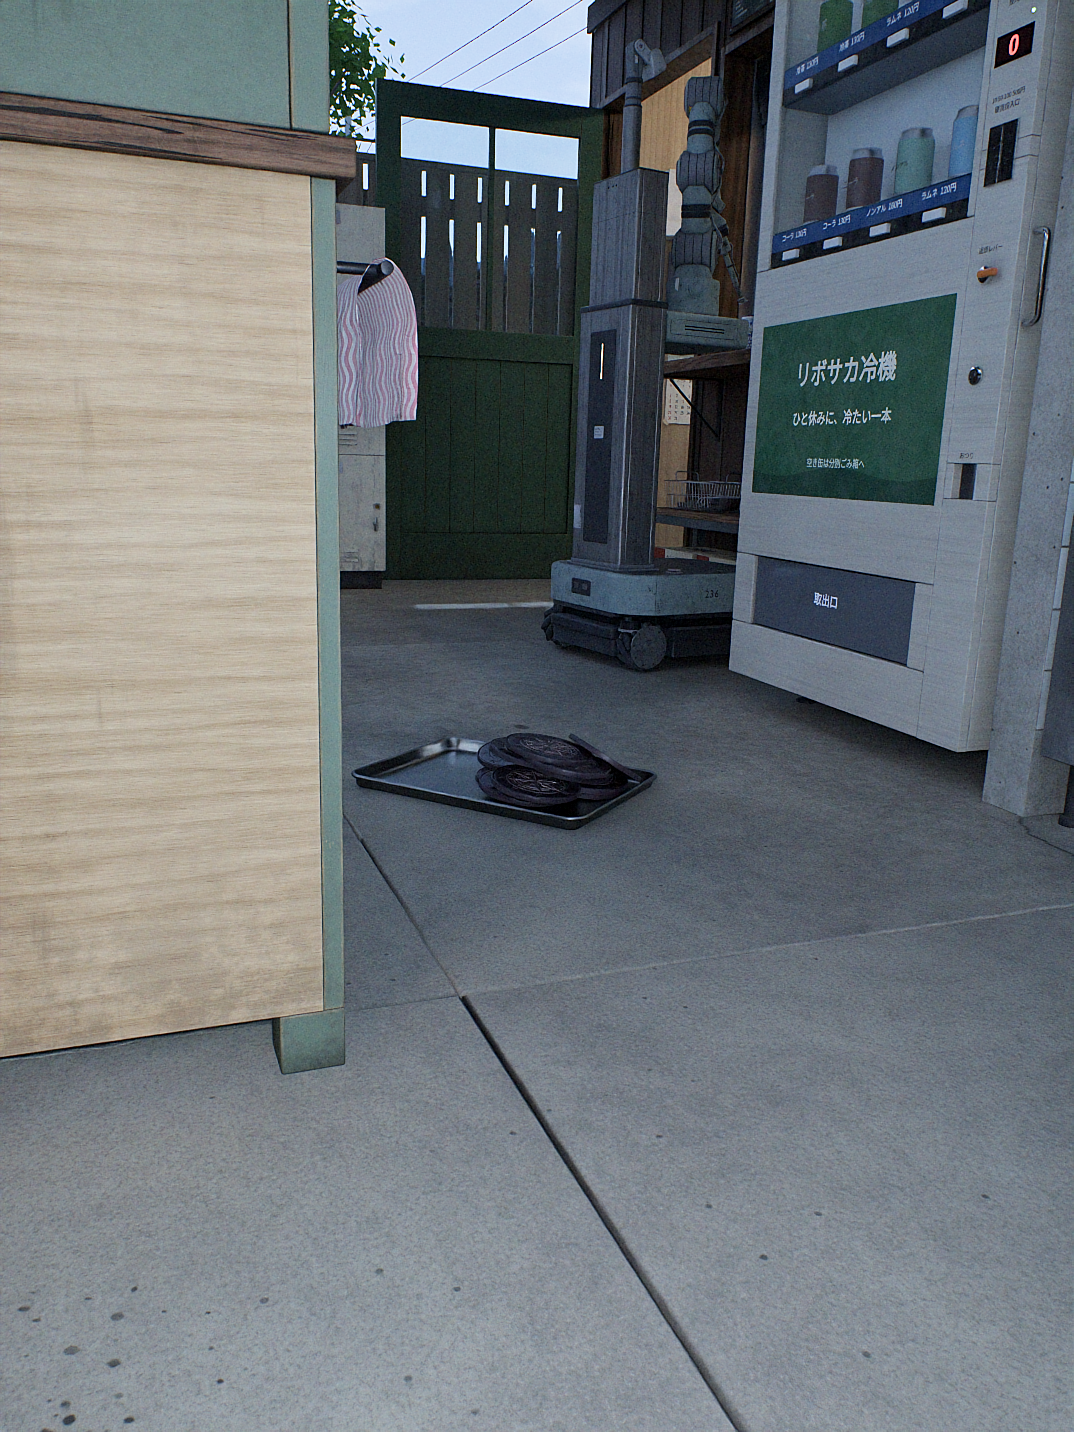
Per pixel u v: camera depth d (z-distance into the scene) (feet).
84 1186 2.840
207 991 3.224
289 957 3.289
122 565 2.883
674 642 10.044
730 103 12.887
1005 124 5.871
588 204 16.056
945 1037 3.718
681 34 13.740
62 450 2.773
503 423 16.419
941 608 6.538
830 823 5.914
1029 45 5.701
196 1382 2.255
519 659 10.441
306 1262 2.597
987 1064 3.556
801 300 7.673
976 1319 2.485
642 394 9.766
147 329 2.779
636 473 9.911
